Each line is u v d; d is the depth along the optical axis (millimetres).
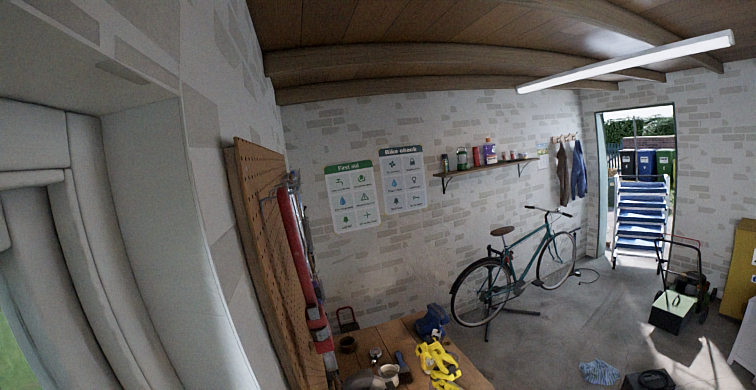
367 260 2423
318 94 1640
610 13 718
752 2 448
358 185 2343
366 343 1353
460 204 2628
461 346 2257
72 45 75
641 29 792
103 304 142
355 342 1373
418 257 2555
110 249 165
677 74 1778
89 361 126
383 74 1667
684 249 1937
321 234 2296
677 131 1913
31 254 104
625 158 6600
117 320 152
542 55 1361
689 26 793
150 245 196
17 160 88
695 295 1565
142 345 170
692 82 1649
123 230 188
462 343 2295
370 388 886
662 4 656
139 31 126
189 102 211
